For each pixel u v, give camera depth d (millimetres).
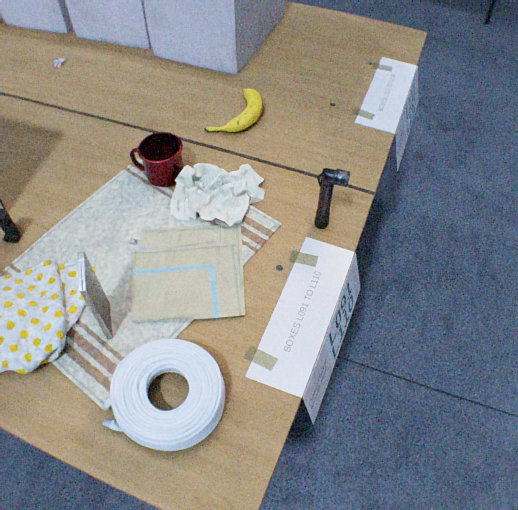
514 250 1813
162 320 844
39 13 1348
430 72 2454
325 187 865
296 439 1427
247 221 966
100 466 707
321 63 1275
